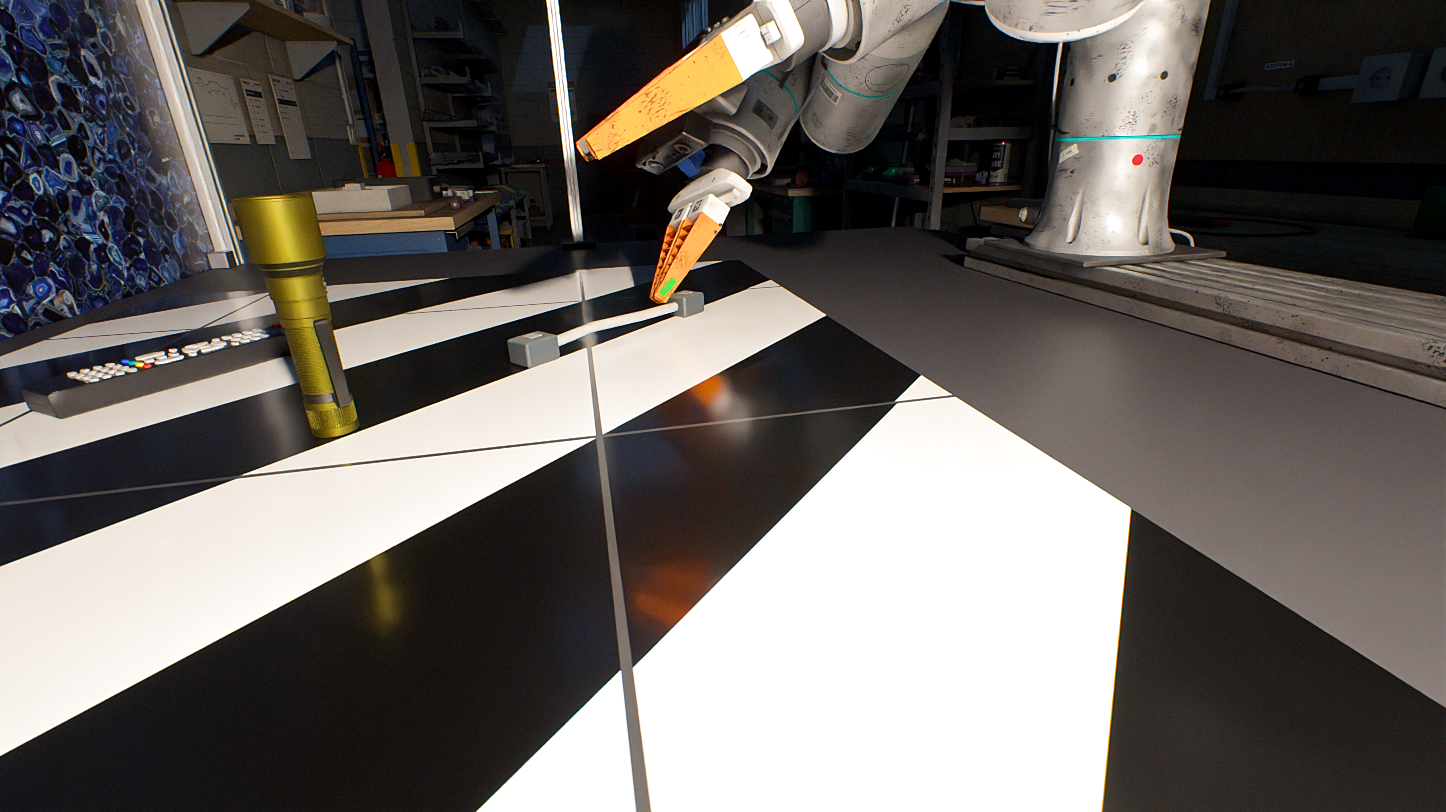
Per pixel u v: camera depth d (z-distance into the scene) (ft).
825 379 1.636
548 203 31.429
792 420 1.399
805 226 12.021
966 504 1.059
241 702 0.712
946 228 10.131
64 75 2.642
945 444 1.269
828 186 11.794
